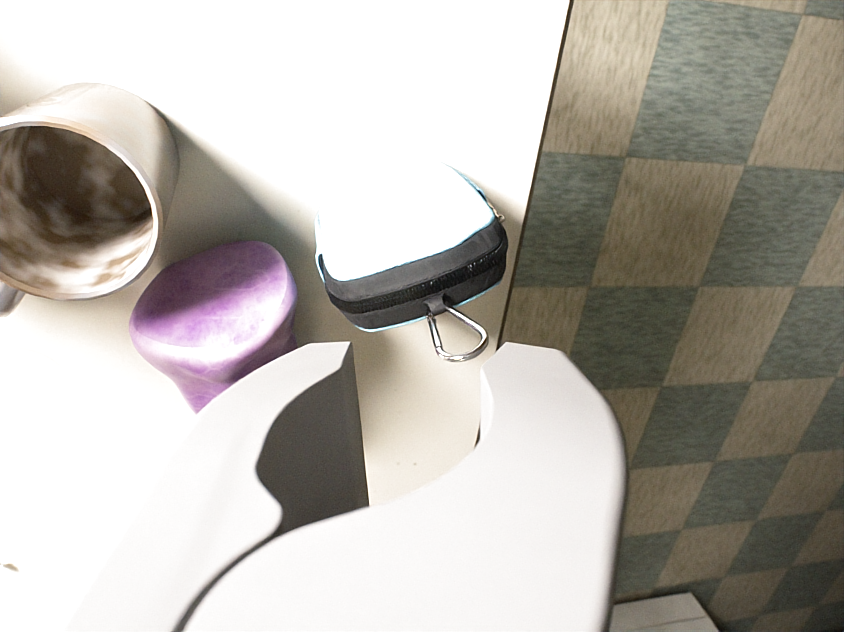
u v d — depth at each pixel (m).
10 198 0.284
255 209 0.361
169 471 0.098
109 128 0.245
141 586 0.077
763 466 1.906
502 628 0.069
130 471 0.435
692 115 1.227
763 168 1.333
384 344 0.431
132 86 0.313
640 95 1.179
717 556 2.116
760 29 1.168
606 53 1.121
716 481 1.886
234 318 0.306
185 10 0.302
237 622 0.071
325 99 0.339
